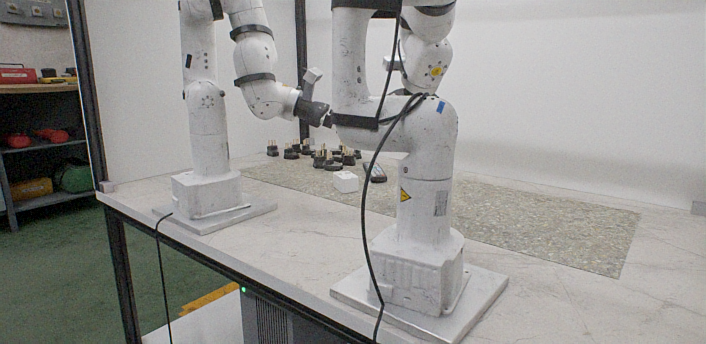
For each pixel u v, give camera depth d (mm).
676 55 947
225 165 946
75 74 3088
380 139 571
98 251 2401
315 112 921
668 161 992
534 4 1113
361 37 572
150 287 2030
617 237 838
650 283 669
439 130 556
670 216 949
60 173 3012
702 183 962
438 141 558
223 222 889
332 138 1663
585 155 1106
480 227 891
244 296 1187
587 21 1043
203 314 1429
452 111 568
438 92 1337
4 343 1656
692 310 601
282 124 1653
